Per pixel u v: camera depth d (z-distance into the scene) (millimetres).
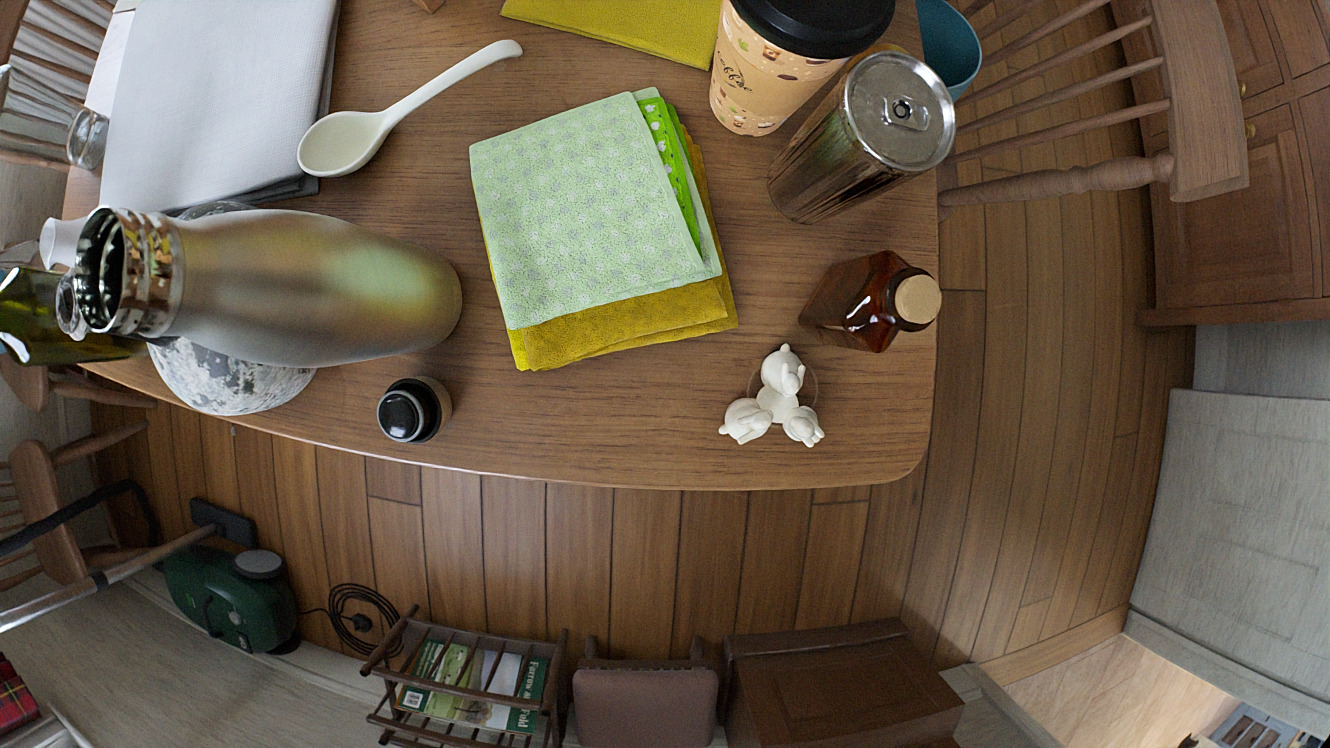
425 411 291
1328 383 498
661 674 842
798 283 348
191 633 776
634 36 358
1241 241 719
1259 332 835
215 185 326
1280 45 501
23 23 307
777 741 641
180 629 764
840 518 1056
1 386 603
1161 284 1022
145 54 337
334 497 1025
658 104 349
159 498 987
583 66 360
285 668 826
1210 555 734
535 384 337
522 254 319
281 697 718
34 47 637
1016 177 522
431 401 305
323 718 710
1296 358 655
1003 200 551
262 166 323
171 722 433
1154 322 1038
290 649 873
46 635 355
